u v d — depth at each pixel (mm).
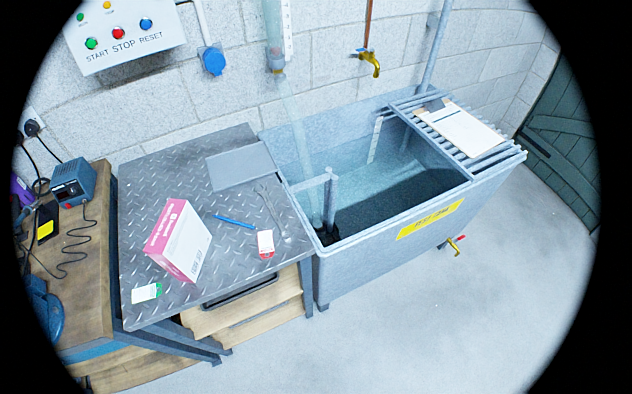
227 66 807
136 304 579
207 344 939
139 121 805
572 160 1547
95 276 570
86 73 523
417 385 1120
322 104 1091
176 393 1121
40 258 596
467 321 1281
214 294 600
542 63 1483
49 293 527
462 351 1194
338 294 1157
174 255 515
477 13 1050
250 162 846
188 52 722
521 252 1495
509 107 1864
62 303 525
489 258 1487
